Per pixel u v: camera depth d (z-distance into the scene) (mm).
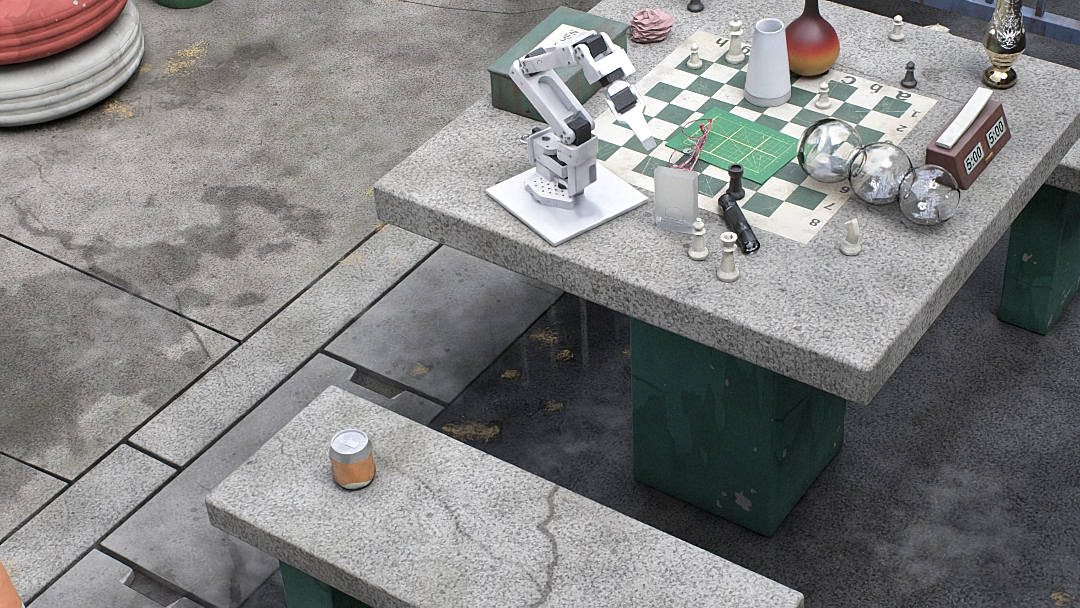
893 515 3233
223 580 3190
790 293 2579
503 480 2732
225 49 4580
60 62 4273
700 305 2570
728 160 2832
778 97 2939
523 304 3740
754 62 2917
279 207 4044
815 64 2966
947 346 3576
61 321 3770
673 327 2620
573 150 2667
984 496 3258
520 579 2577
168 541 3269
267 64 4515
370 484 2739
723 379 3044
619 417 3464
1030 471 3301
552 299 3748
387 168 4141
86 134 4310
